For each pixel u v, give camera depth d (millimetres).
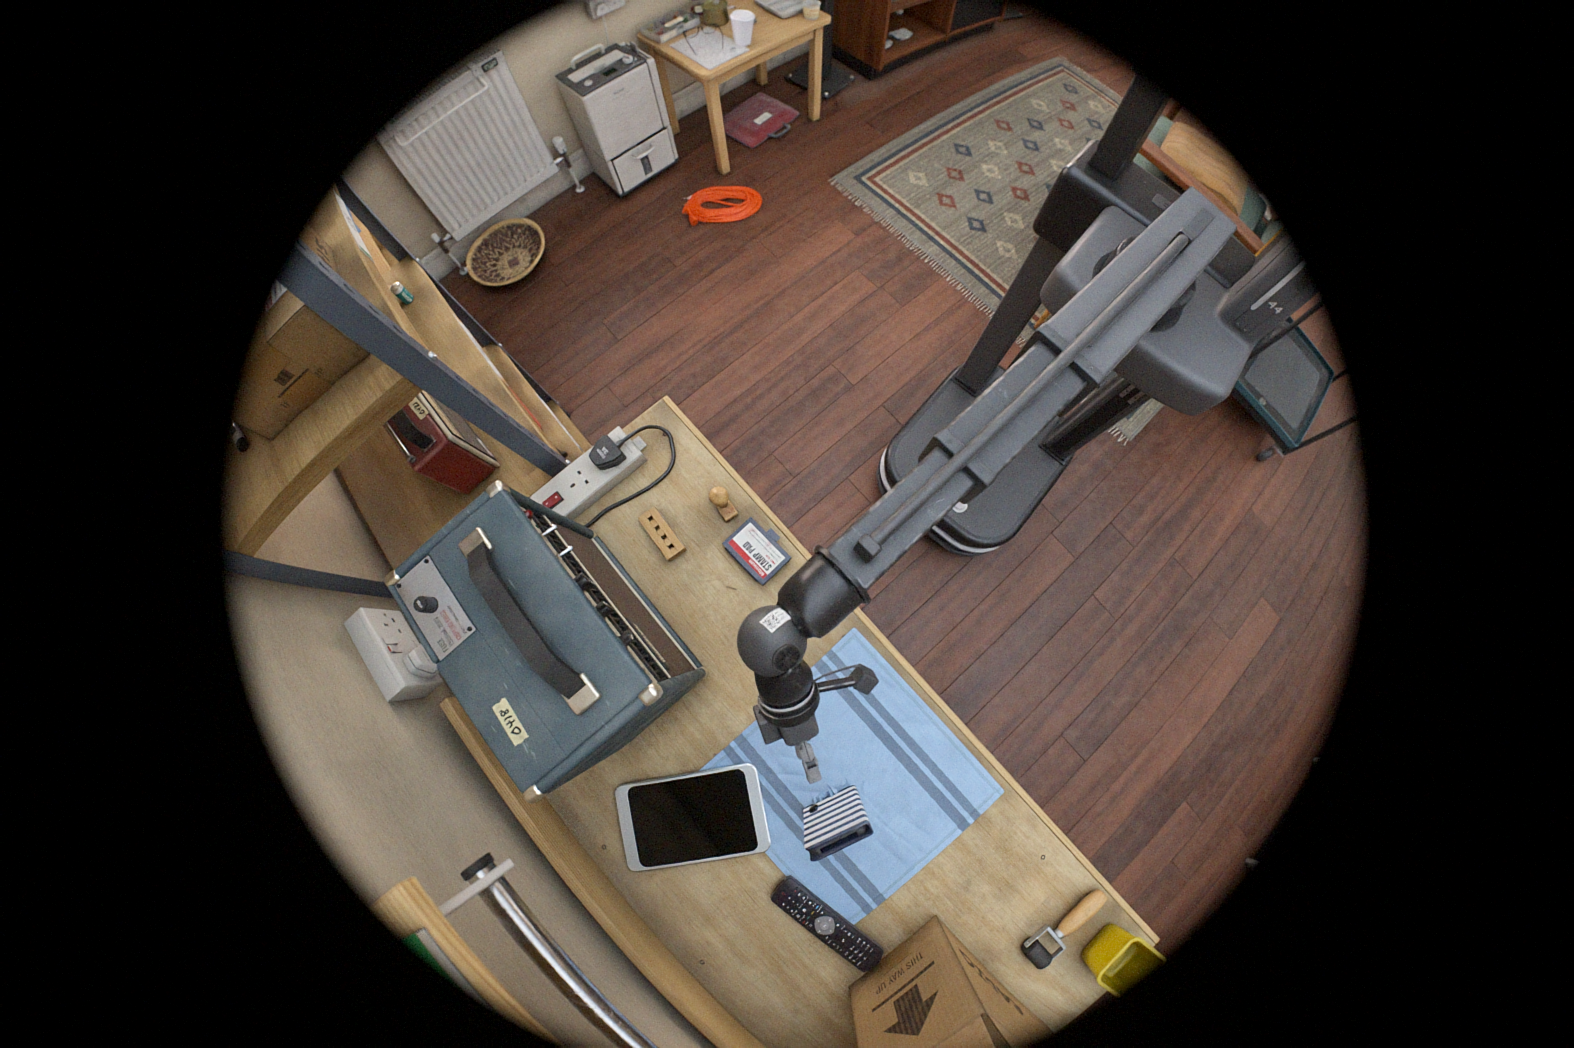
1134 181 779
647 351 1921
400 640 706
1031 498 1495
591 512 848
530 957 334
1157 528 1747
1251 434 1829
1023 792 742
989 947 689
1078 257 750
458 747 710
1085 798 1547
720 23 1689
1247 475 1790
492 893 345
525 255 2034
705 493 854
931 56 2322
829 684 558
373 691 633
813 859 581
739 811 734
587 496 822
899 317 1944
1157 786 1547
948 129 2177
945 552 1736
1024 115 2209
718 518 844
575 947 595
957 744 759
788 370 1896
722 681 785
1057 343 538
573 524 734
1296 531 1738
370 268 554
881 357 1905
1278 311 628
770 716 527
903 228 2037
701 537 837
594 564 704
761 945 696
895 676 783
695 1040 606
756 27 1695
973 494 547
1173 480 1788
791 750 760
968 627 1679
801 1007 672
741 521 842
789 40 1699
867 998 625
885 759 756
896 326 1935
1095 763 1572
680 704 778
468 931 476
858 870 719
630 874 720
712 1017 632
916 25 2229
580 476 829
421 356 510
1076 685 1630
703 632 802
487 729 488
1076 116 2219
